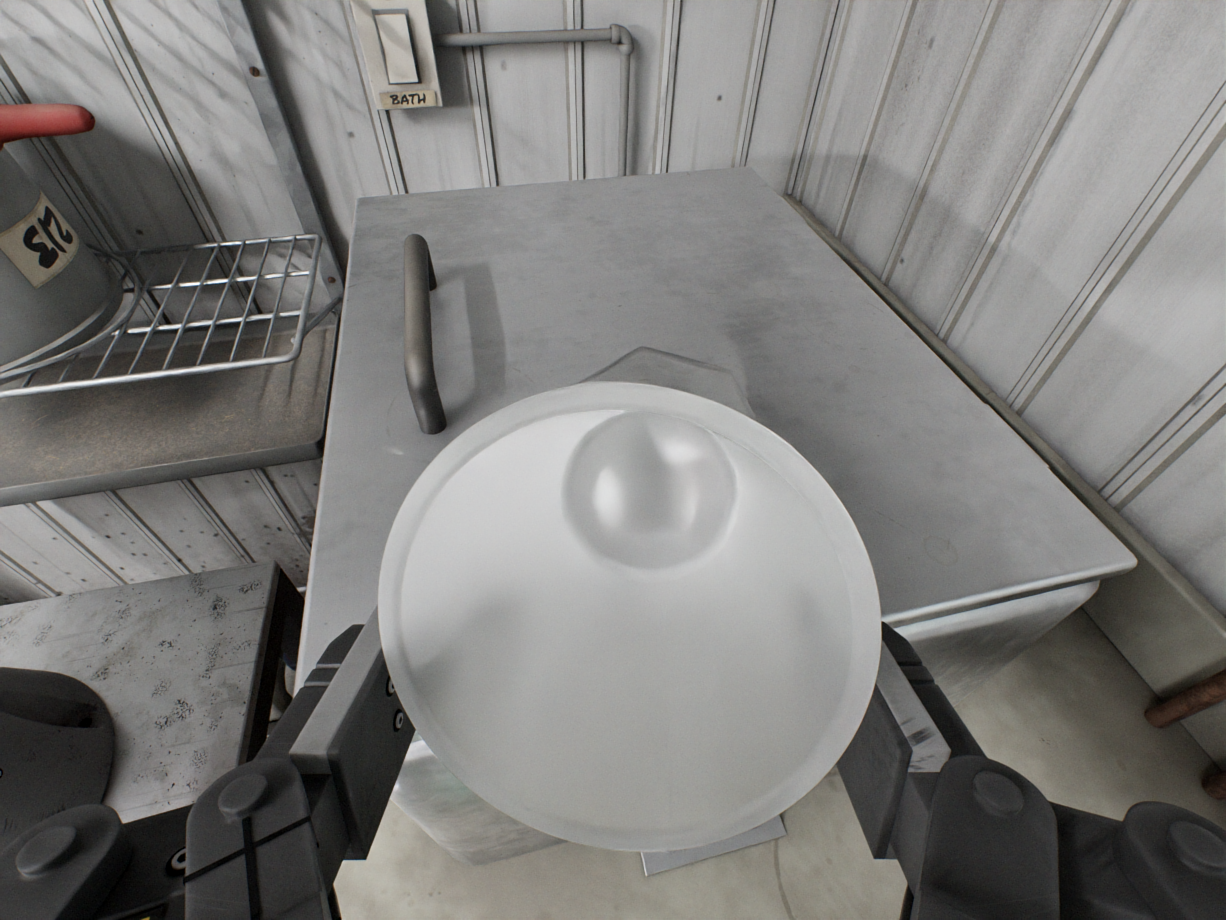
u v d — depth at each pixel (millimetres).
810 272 425
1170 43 409
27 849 64
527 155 779
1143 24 423
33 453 678
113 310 625
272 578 613
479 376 339
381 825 399
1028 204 532
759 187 523
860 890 380
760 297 401
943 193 625
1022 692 469
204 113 666
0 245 521
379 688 92
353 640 104
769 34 743
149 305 800
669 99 766
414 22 615
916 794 76
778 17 732
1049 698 466
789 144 853
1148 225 437
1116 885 65
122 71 620
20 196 542
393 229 458
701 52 739
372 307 385
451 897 373
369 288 400
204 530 1136
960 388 340
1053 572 256
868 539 266
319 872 63
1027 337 554
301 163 709
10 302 535
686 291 405
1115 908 63
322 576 248
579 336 367
